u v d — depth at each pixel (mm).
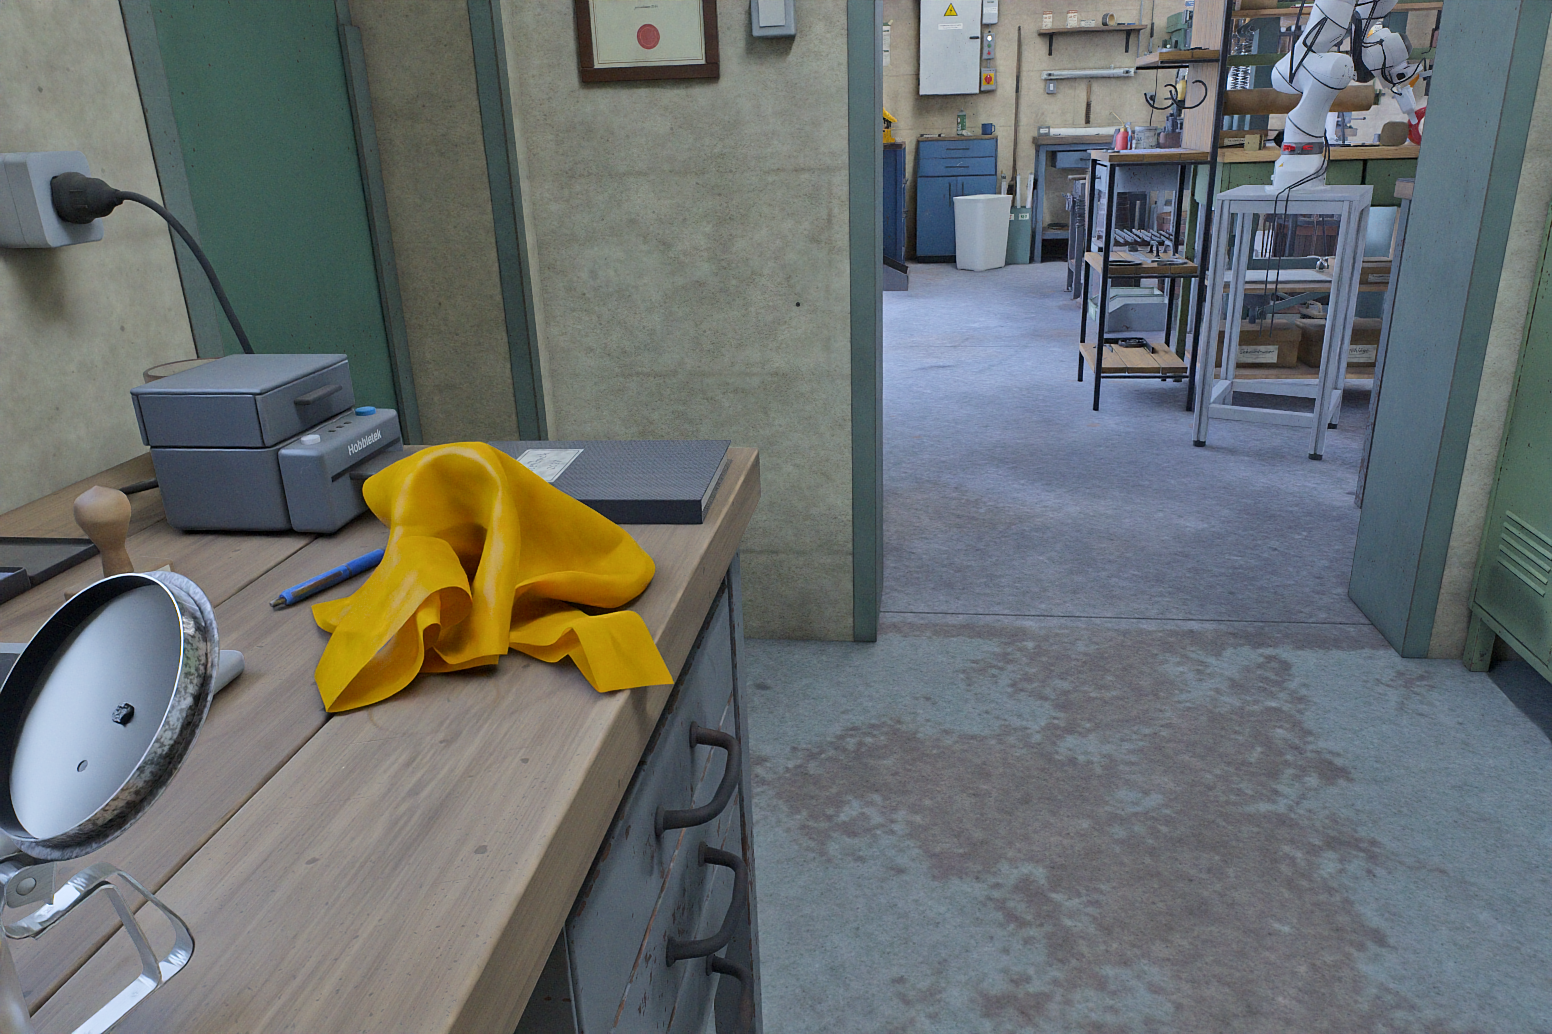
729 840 1002
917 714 2019
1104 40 7837
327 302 1836
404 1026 366
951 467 3430
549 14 1951
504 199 1974
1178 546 2754
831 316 2075
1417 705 1995
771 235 2037
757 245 2047
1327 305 5974
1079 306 6147
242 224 1607
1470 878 1548
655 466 889
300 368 835
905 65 8061
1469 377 1964
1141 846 1637
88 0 982
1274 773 1806
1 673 584
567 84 1989
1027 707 2031
